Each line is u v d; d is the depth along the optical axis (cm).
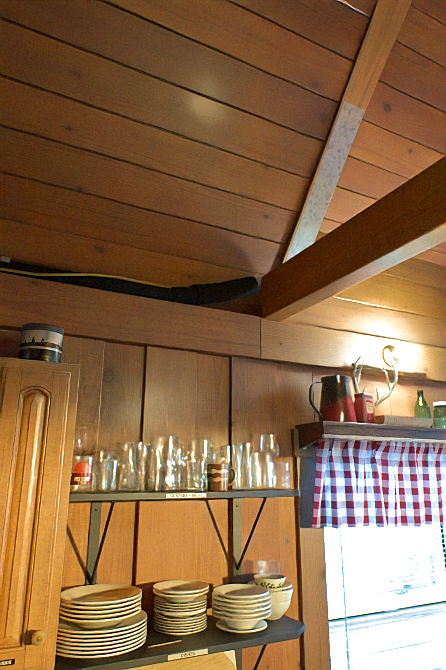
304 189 202.4
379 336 238.5
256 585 162.5
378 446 209.2
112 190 176.0
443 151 237.8
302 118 188.6
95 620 127.2
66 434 131.1
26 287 162.8
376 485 201.1
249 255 207.3
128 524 163.8
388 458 210.9
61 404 130.5
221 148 183.1
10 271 161.9
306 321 219.3
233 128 181.1
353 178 228.9
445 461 226.6
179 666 154.1
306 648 180.4
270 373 203.4
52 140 162.5
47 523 121.9
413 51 207.7
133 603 139.1
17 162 161.5
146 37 158.3
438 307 264.9
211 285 197.7
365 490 202.9
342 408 197.2
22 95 153.5
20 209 168.1
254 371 199.9
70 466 129.6
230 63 170.6
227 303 214.2
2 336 160.1
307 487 197.8
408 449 217.0
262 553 181.7
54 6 146.3
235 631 146.0
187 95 170.4
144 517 165.1
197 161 181.9
